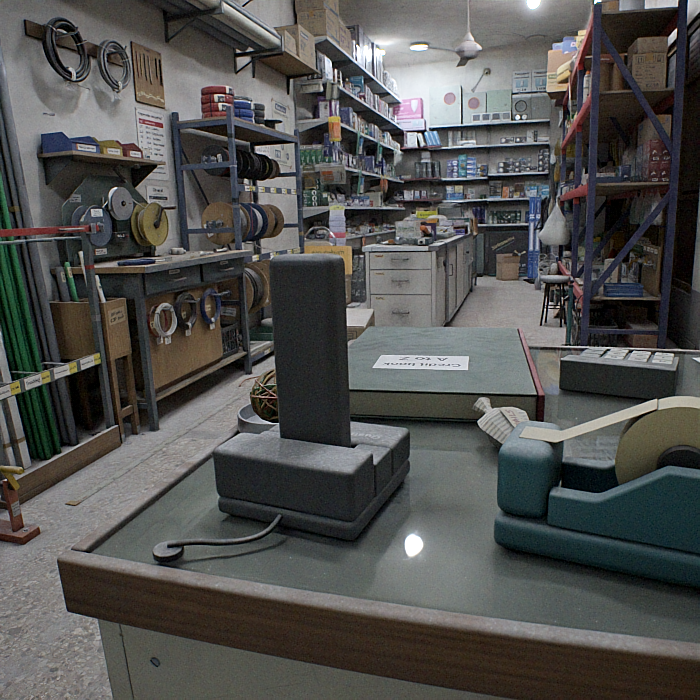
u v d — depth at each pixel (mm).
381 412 551
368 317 1814
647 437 297
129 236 3353
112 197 3066
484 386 542
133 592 320
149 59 3599
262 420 548
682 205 4646
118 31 3320
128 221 3339
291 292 364
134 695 371
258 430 503
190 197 4158
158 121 3740
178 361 3226
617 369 585
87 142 2943
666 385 564
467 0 6201
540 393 516
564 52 6335
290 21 5753
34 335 2527
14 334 2454
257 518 368
